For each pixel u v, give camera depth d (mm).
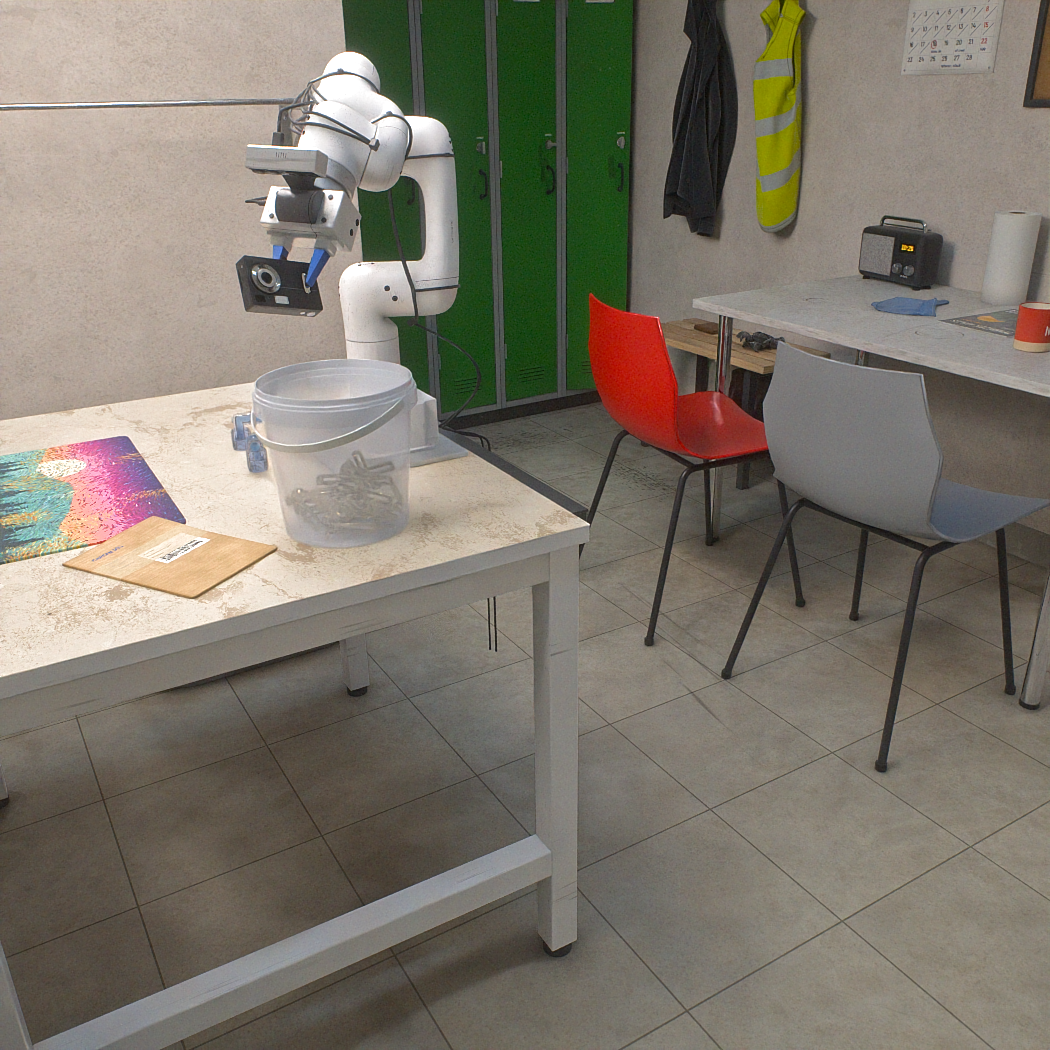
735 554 2936
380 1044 1442
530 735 2128
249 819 1895
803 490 2070
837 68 3056
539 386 4182
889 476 1852
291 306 1130
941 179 2835
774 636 2494
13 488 1435
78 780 2012
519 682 2319
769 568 2219
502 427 4083
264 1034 1460
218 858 1799
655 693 2268
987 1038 1435
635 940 1611
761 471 3567
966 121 2731
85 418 1757
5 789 1927
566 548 1299
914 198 2924
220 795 1962
